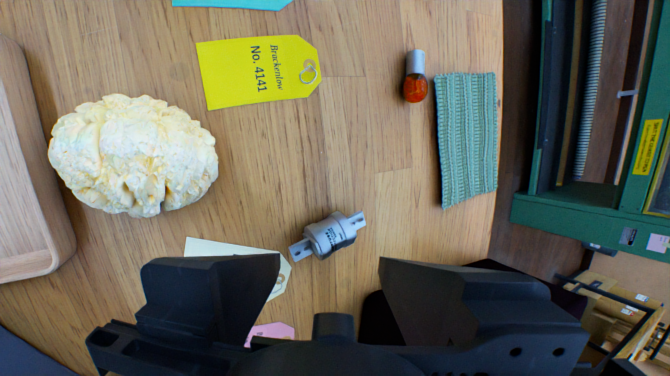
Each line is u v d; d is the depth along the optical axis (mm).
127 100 103
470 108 217
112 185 99
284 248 203
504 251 1816
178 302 83
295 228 201
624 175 1014
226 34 149
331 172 197
